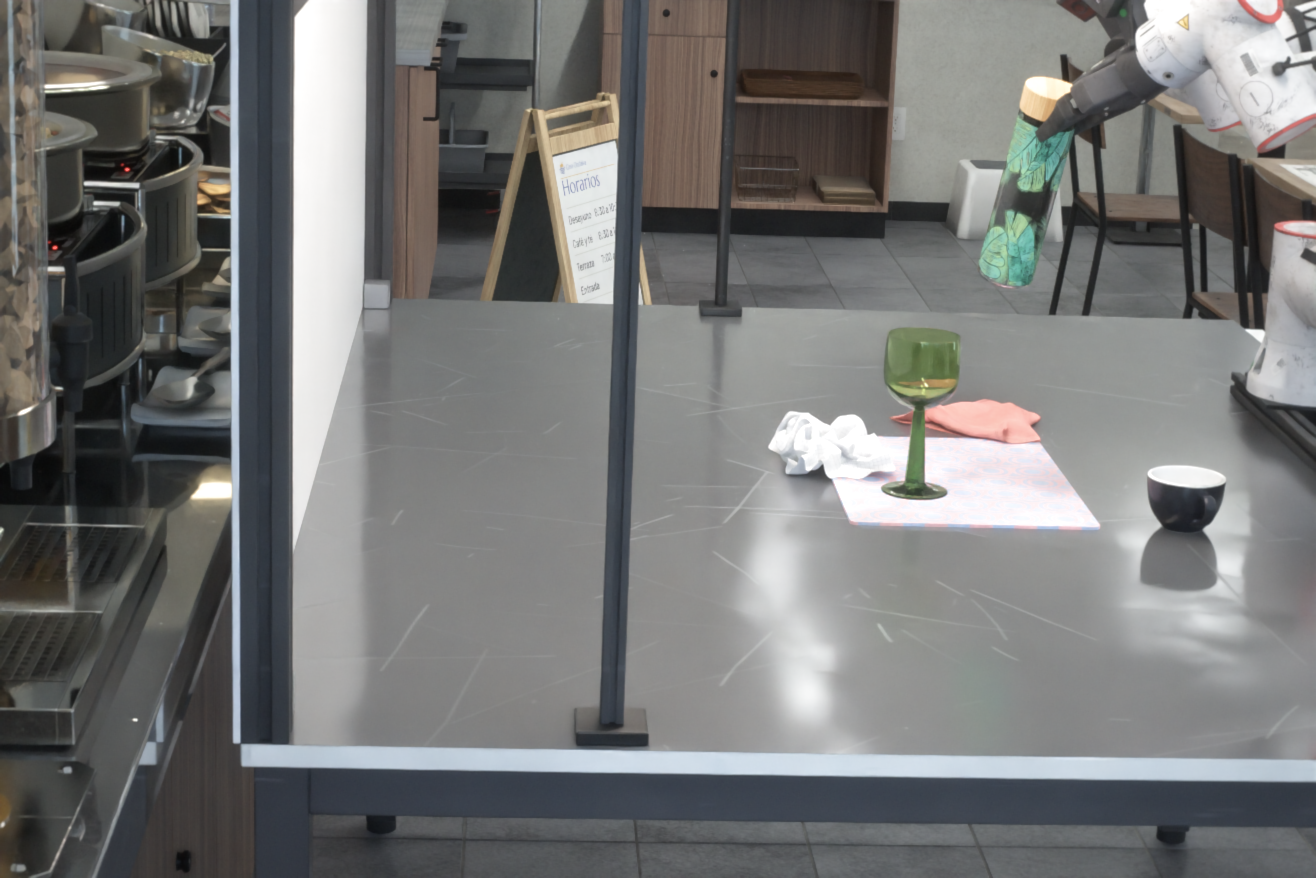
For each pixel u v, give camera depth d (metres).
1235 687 2.410
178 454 2.598
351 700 2.295
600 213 6.551
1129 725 2.305
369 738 2.210
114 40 3.981
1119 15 2.848
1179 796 2.252
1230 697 2.384
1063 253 7.624
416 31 6.623
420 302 3.916
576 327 3.788
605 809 2.228
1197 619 2.598
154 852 2.622
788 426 3.108
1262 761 2.237
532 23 9.395
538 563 2.698
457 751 2.198
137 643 2.058
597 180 6.552
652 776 2.223
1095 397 3.490
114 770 1.806
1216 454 3.224
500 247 6.435
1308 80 2.742
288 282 2.093
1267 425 3.359
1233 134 12.247
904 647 2.486
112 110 3.007
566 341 3.697
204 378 2.808
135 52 3.969
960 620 2.569
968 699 2.355
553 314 3.868
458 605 2.558
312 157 2.831
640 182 2.117
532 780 2.219
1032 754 2.230
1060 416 3.382
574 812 2.228
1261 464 3.186
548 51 9.423
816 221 9.235
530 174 6.447
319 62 2.898
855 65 9.464
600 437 3.195
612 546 2.192
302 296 2.741
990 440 3.235
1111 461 3.174
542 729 2.245
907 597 2.633
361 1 3.652
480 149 8.945
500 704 2.300
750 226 9.228
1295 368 3.333
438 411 3.288
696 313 3.911
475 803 2.221
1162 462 3.178
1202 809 2.256
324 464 3.031
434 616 2.523
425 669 2.379
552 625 2.510
